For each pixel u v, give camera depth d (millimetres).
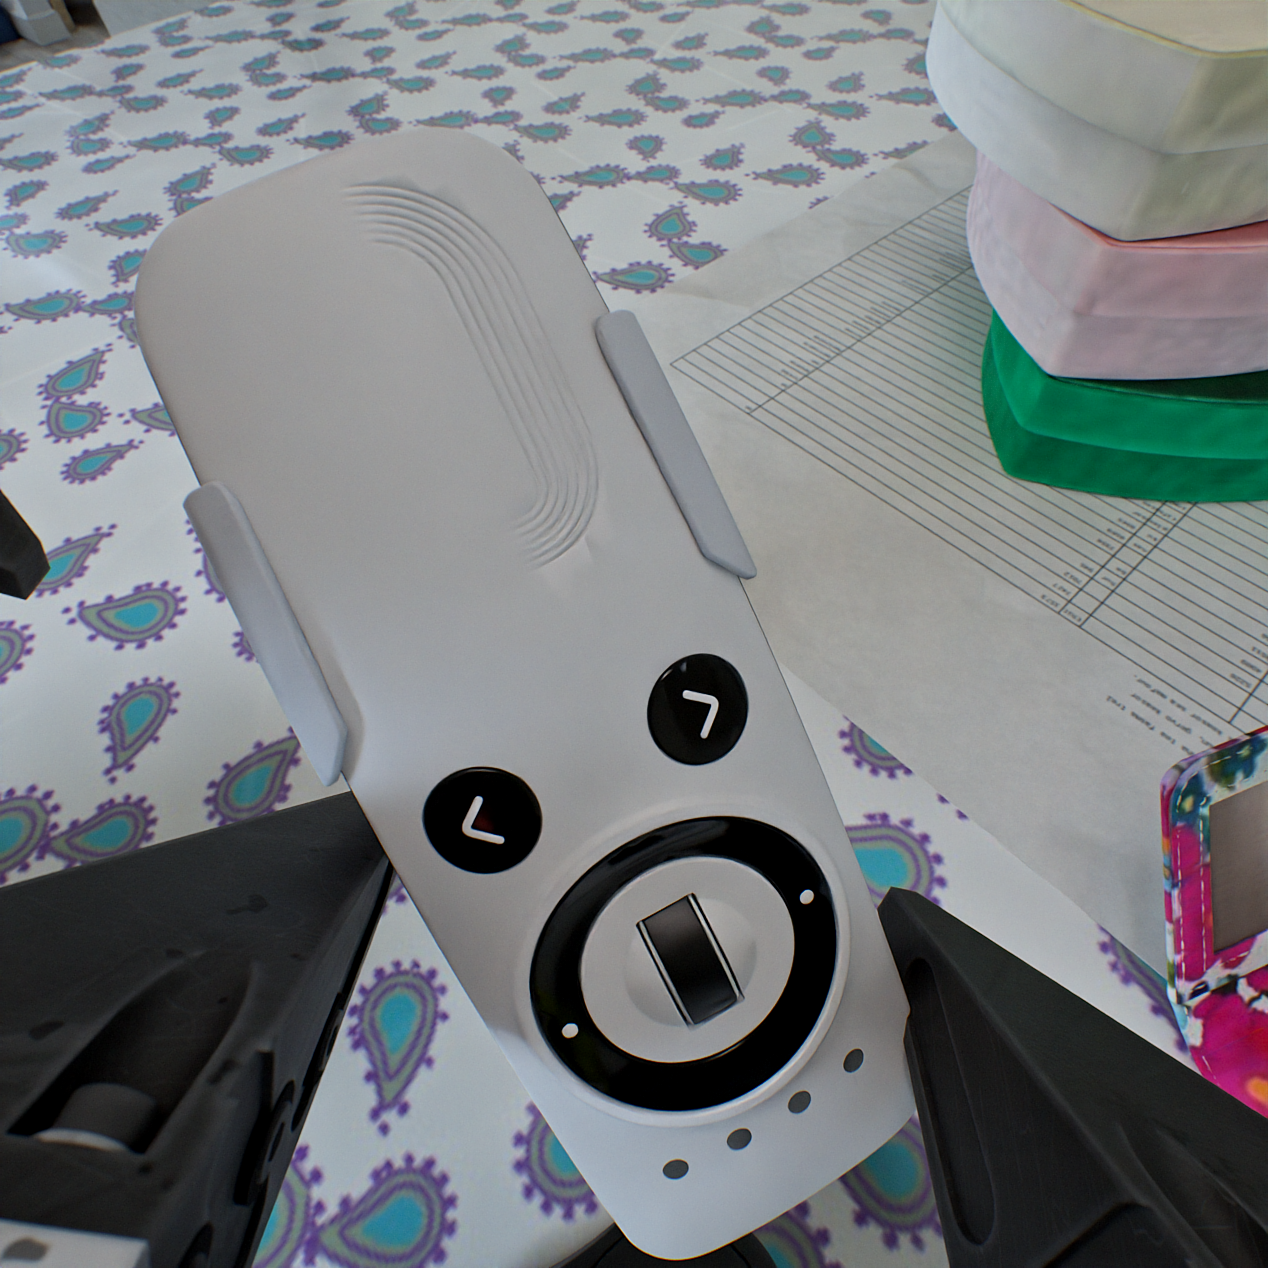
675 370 369
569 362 75
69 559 313
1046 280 261
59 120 577
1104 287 244
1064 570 289
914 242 428
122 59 648
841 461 328
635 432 78
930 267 413
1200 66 196
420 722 74
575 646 76
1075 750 246
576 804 78
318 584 72
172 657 282
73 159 536
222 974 60
